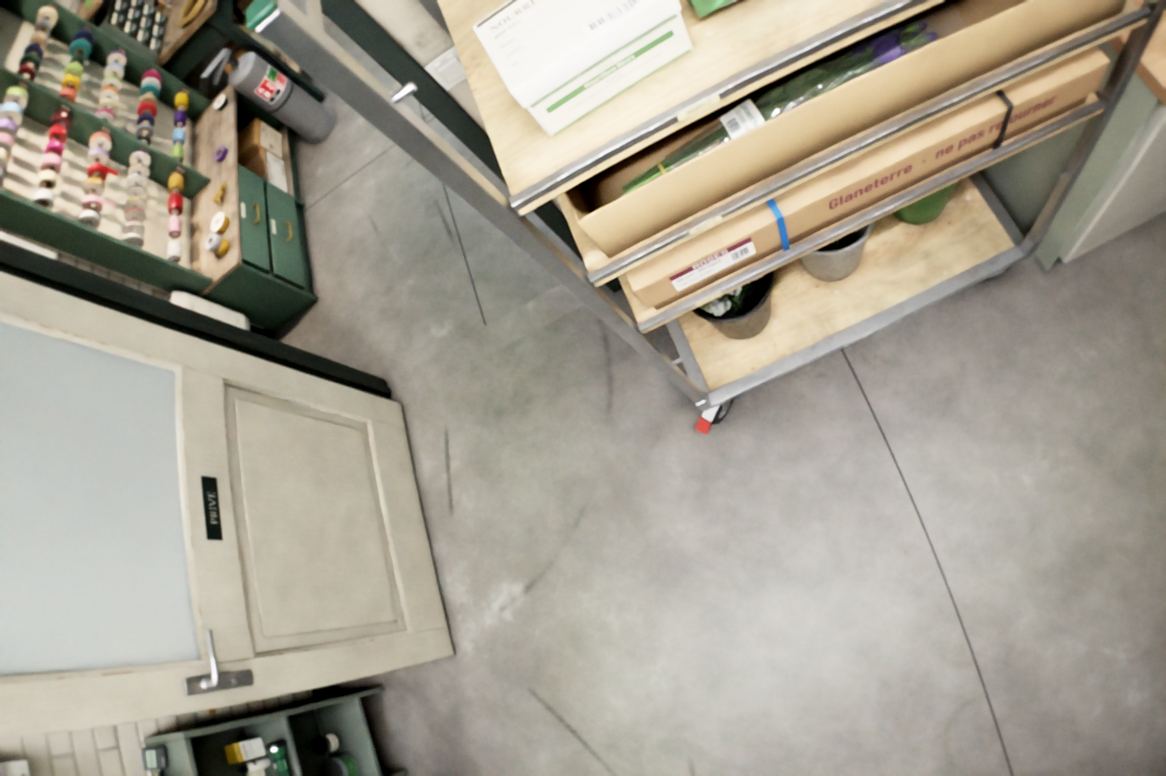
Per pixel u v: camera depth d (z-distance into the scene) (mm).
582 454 2074
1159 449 1289
